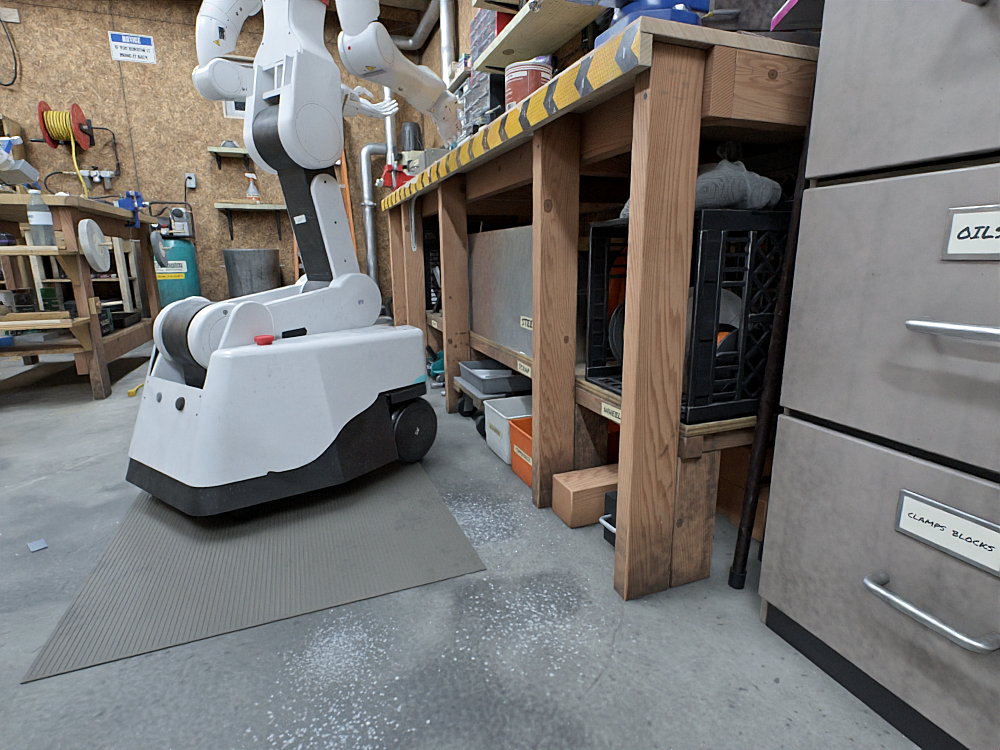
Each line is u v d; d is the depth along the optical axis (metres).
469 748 0.609
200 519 1.145
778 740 0.616
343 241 1.371
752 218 0.784
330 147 1.267
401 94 1.294
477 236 1.709
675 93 0.707
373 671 0.724
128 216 2.519
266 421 1.093
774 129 0.795
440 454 1.515
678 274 0.769
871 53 0.575
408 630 0.803
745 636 0.784
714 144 1.289
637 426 0.799
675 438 0.832
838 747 0.607
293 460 1.119
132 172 4.313
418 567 0.961
